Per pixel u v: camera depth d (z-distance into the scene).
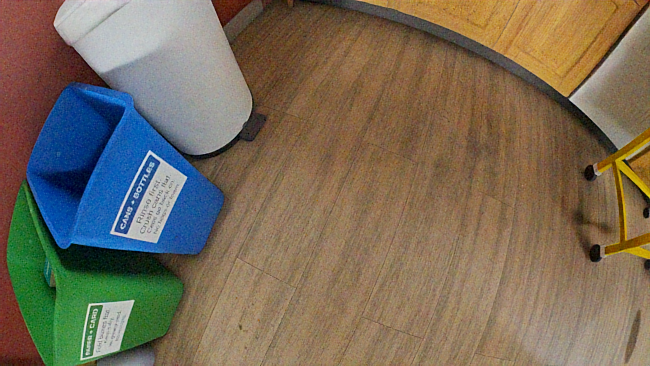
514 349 0.481
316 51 0.817
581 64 0.450
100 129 0.467
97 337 0.264
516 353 0.476
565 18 0.364
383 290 0.566
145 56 0.315
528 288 0.535
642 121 0.319
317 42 0.834
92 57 0.255
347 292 0.568
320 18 0.889
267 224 0.627
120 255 0.439
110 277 0.322
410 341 0.522
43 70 0.227
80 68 0.346
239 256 0.603
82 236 0.227
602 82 0.420
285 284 0.579
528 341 0.482
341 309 0.556
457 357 0.497
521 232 0.589
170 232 0.445
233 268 0.593
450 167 0.659
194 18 0.344
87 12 0.165
